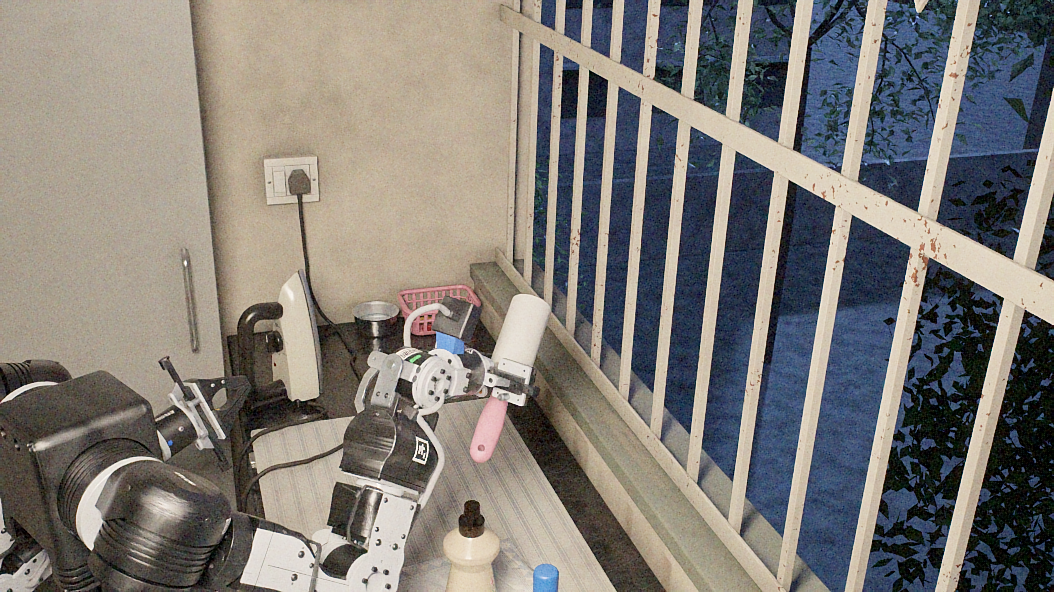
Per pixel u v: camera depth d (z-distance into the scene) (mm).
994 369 840
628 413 1559
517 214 2131
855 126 979
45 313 1611
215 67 1832
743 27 1157
